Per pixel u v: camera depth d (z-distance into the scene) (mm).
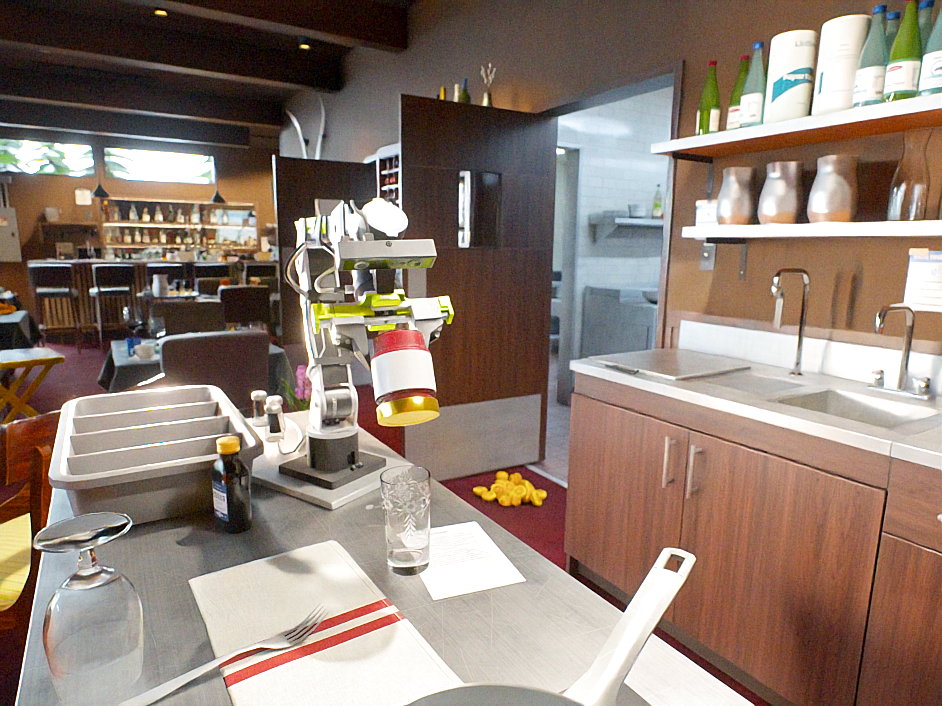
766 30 2156
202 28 4915
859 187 1940
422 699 354
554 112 3262
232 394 2729
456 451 3362
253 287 5562
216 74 5245
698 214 2463
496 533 894
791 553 1590
